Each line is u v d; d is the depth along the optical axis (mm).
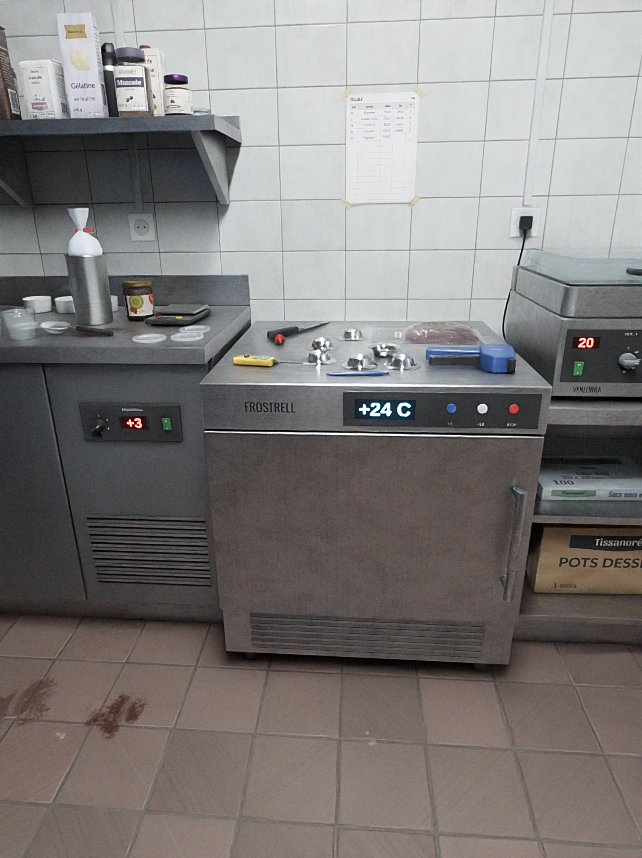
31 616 1802
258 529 1355
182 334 1467
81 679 1559
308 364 1332
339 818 1194
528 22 1551
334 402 1224
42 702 1488
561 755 1322
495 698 1477
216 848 1142
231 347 1616
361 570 1373
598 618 1539
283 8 1585
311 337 1642
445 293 1827
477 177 1699
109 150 1756
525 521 1290
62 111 1502
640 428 1921
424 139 1673
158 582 1613
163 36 1632
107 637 1709
